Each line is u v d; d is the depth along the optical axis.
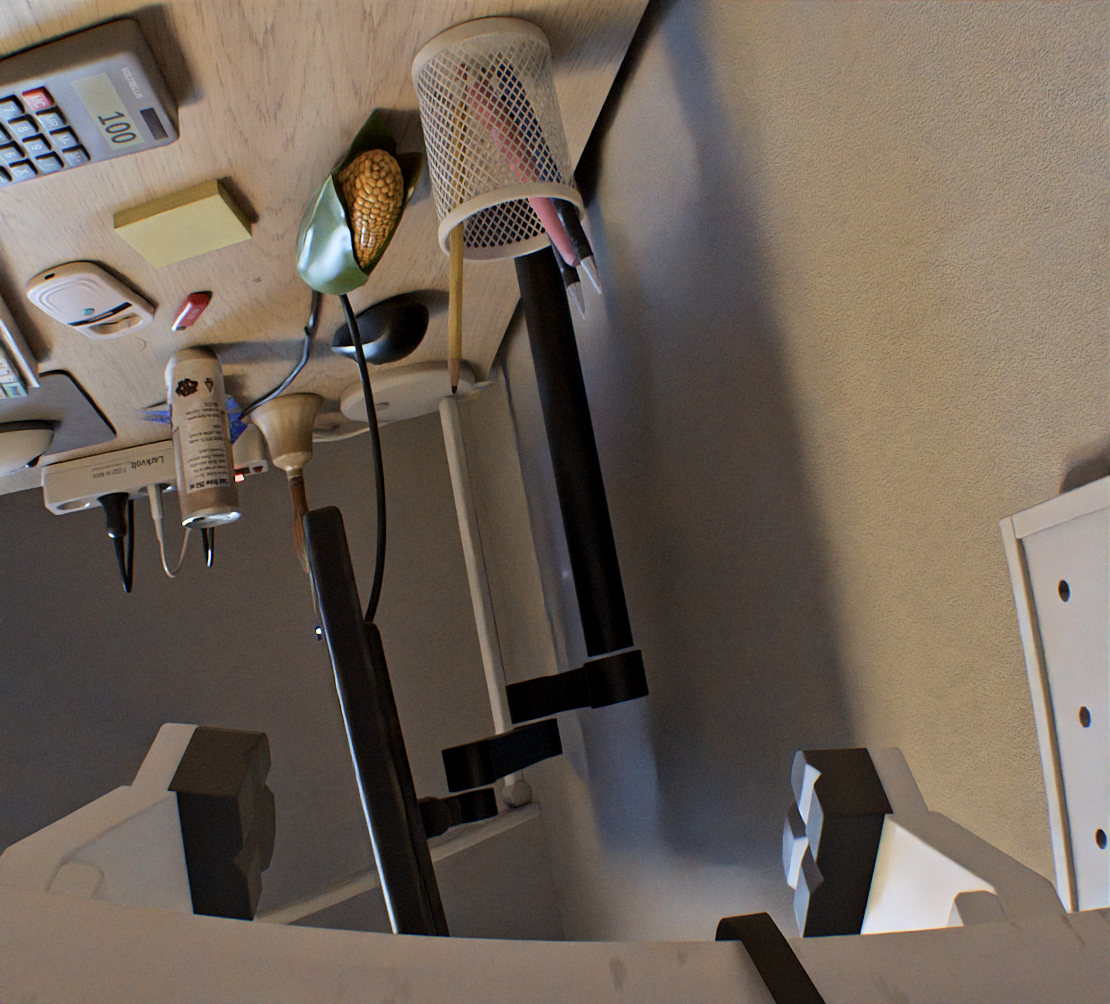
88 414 1.033
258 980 0.092
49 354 0.876
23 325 0.806
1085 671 0.333
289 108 0.630
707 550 0.750
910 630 0.498
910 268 0.453
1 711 1.411
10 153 0.546
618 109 0.786
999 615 0.424
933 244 0.432
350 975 0.093
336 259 0.709
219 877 0.136
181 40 0.533
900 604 0.505
